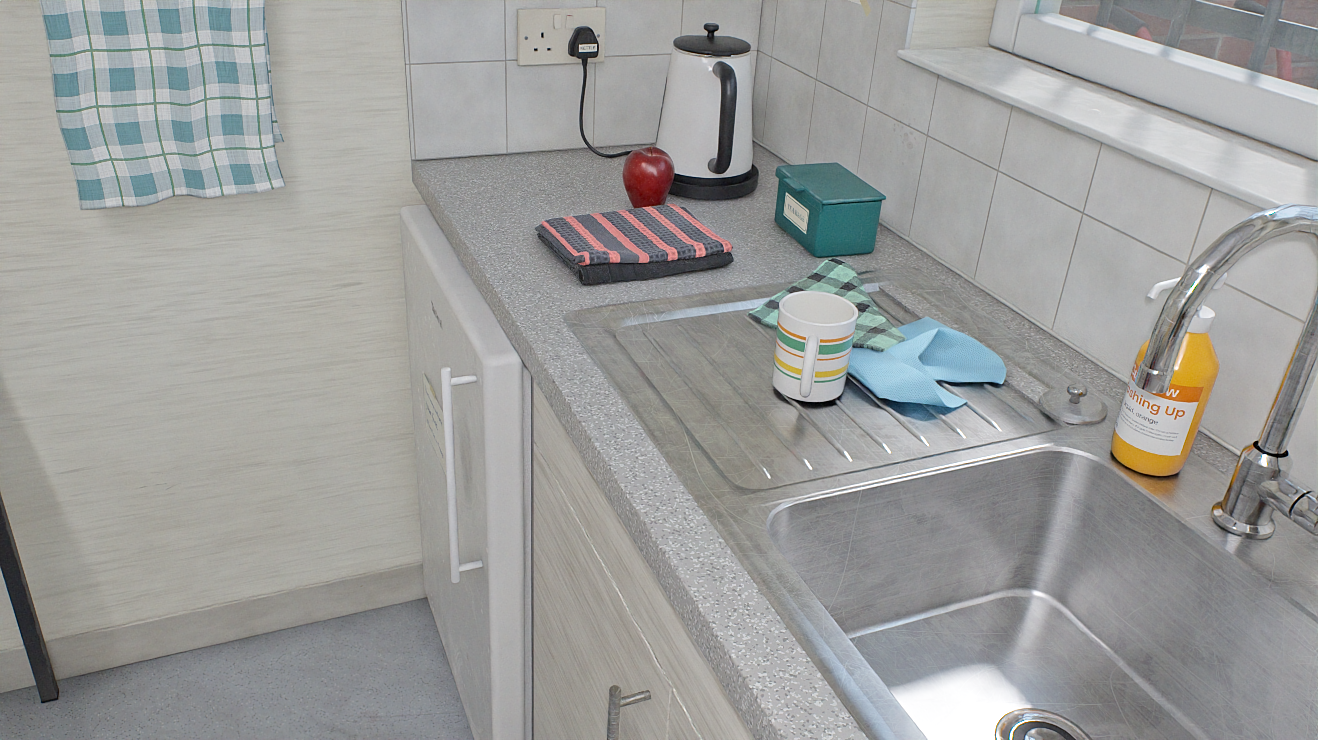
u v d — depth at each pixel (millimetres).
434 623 2100
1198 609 969
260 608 2020
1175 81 1255
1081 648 1070
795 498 971
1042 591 1134
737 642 808
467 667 1754
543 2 1690
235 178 1579
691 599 853
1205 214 1080
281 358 1810
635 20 1763
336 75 1629
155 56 1460
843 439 1074
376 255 1788
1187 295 789
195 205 1639
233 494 1895
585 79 1750
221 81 1509
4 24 1438
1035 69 1420
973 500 1061
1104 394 1169
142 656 1970
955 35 1514
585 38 1706
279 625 2055
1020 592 1137
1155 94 1283
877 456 1050
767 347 1239
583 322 1255
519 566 1476
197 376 1768
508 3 1670
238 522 1925
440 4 1632
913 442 1077
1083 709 999
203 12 1461
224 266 1700
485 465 1386
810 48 1716
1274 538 959
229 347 1766
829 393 1125
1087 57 1371
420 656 2021
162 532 1877
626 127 1846
